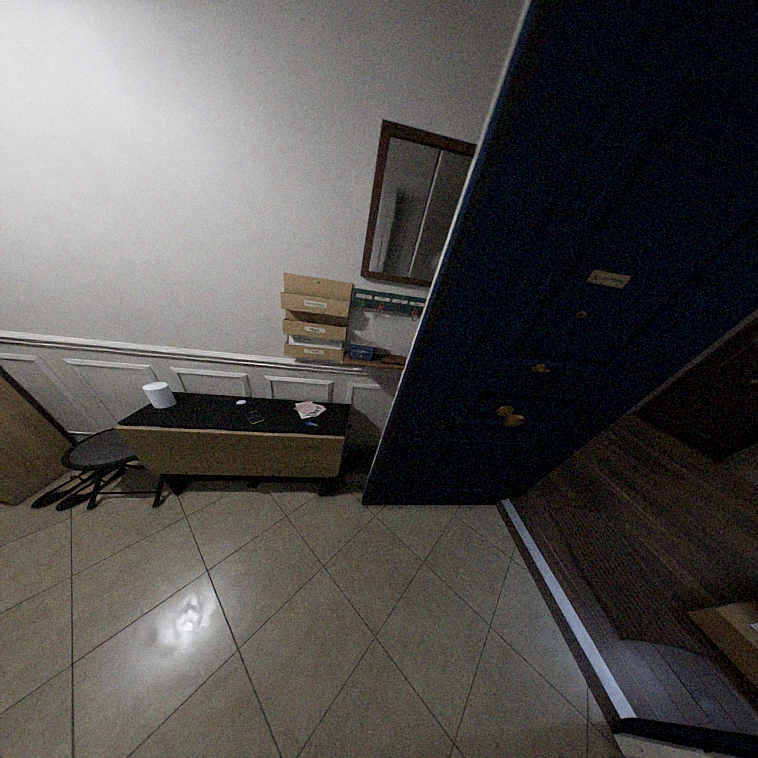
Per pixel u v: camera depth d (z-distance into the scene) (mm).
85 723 602
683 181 445
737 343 2260
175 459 943
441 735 664
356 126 580
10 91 512
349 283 814
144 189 628
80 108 533
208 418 901
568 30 322
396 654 793
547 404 839
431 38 505
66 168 593
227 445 908
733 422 2204
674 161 425
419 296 867
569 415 885
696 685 833
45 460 1095
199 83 522
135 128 558
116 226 674
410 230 722
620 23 321
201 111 548
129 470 1256
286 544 1046
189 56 499
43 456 1085
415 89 549
